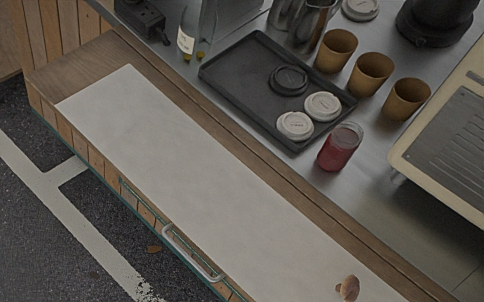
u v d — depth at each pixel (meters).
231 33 1.257
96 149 1.083
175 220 1.004
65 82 1.156
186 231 0.994
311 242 0.999
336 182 1.069
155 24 1.213
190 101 1.151
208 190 1.043
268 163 1.084
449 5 1.196
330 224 1.021
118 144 1.084
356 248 0.998
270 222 1.015
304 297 0.943
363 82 1.145
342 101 1.168
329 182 1.068
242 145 1.102
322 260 0.981
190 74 1.189
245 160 1.084
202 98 1.157
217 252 0.976
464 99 0.846
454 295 0.962
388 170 1.090
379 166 1.094
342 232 1.013
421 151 0.950
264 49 1.232
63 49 1.579
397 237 1.014
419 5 1.234
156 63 1.198
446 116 0.881
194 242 0.984
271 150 1.100
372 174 1.083
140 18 1.214
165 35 1.217
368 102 1.176
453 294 0.963
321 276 0.965
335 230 1.015
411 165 0.986
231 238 0.993
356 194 1.058
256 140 1.110
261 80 1.187
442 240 1.016
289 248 0.990
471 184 0.916
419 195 1.064
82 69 1.177
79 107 1.124
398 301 0.950
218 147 1.096
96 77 1.168
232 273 0.957
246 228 1.005
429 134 0.920
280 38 1.258
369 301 0.947
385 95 1.188
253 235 0.999
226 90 1.142
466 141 0.879
